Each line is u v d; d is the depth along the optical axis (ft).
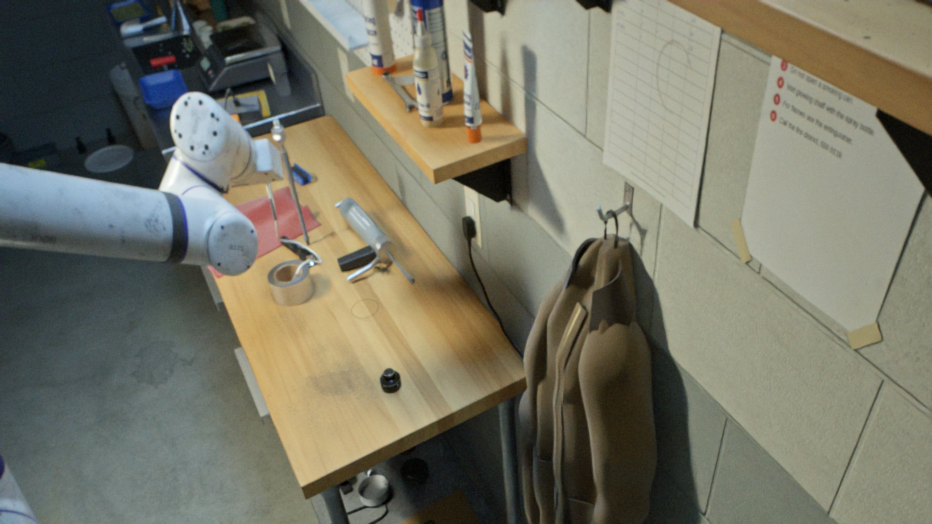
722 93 2.610
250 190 6.913
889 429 2.473
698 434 3.576
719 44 2.539
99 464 8.936
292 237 6.340
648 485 3.967
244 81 8.374
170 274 11.489
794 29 1.454
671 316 3.418
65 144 14.295
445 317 5.575
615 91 3.157
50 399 9.716
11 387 9.892
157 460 8.949
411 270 5.985
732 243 2.852
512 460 5.817
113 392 9.766
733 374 3.149
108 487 8.694
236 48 8.298
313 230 6.425
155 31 9.675
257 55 8.281
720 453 3.461
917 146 1.613
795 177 2.437
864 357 2.459
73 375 10.013
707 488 3.681
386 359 5.286
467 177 4.338
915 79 1.269
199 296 11.089
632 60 2.985
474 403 4.992
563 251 4.167
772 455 3.106
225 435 9.185
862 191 2.221
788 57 1.491
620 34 2.994
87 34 13.498
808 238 2.480
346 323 5.568
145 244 3.576
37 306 11.056
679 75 2.767
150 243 3.590
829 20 1.415
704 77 2.653
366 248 5.997
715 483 3.596
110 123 14.506
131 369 10.055
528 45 3.696
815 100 2.256
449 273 5.941
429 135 4.080
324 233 6.387
